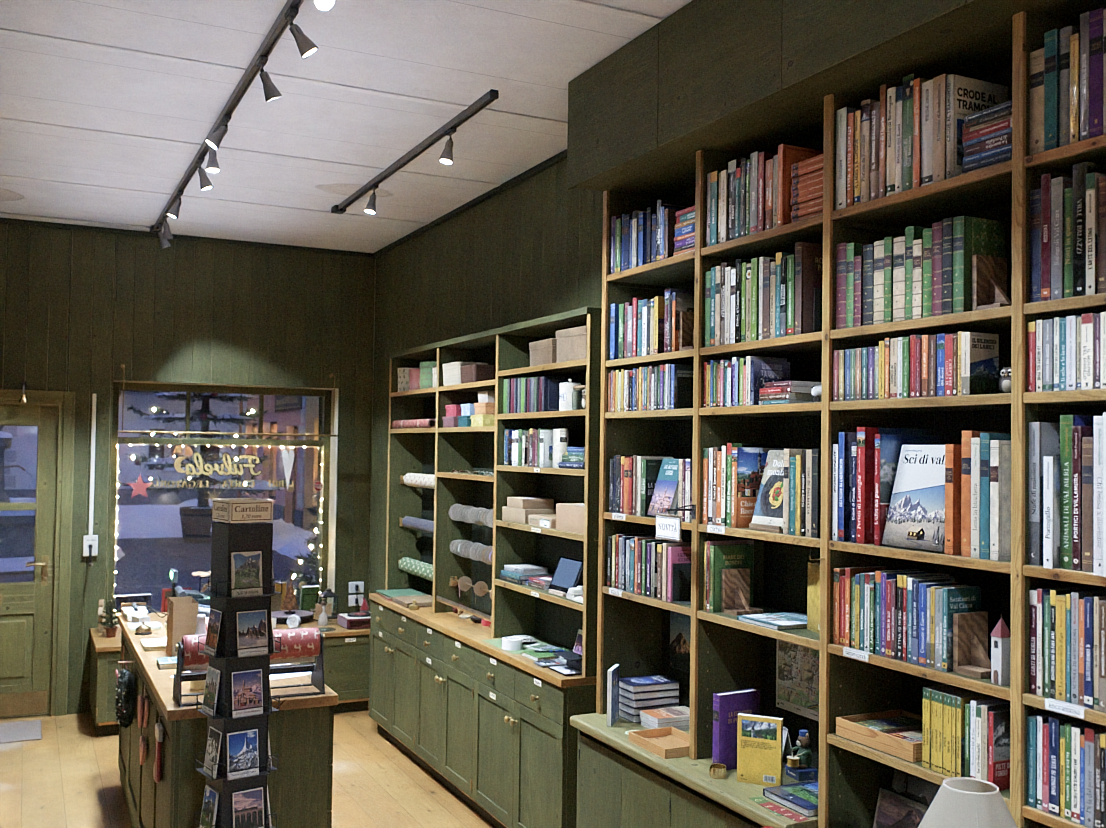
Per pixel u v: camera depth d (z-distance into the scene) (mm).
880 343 2958
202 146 5290
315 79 4346
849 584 3051
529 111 4718
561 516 4810
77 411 7344
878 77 3004
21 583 7208
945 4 2531
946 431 3090
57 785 5785
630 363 4157
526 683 4817
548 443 5040
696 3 3489
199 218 7077
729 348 3571
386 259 8041
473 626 5766
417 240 7404
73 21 3782
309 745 4031
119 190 6284
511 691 4961
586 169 4155
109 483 7426
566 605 4701
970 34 2686
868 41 2762
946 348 2751
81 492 7346
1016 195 2539
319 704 4031
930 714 2767
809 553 3615
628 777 3918
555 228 5454
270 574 3647
